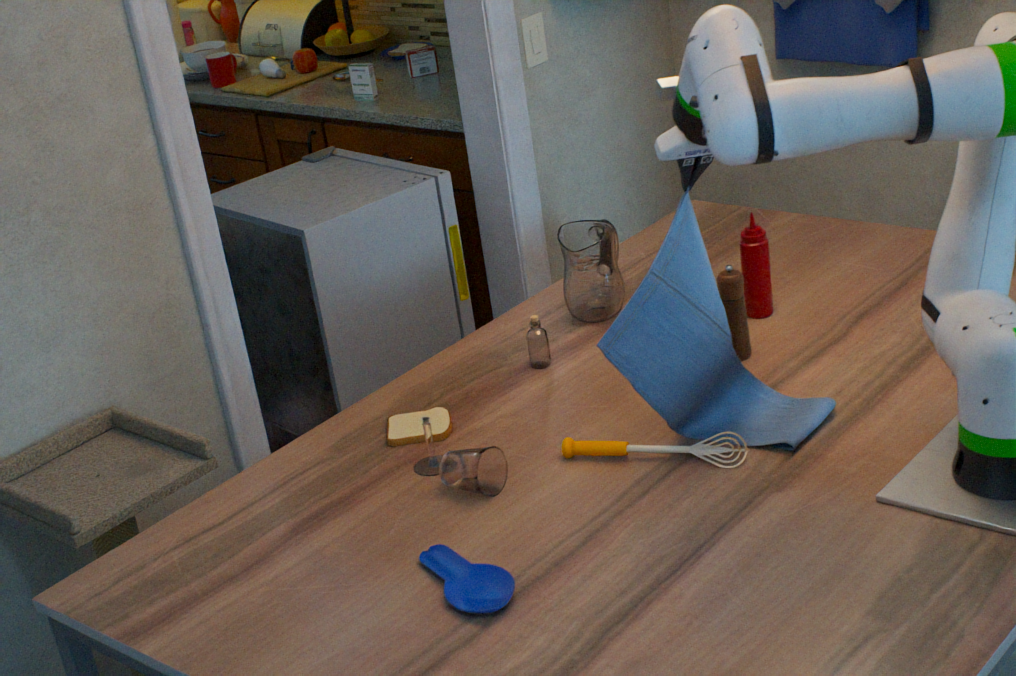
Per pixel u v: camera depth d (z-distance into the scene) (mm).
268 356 3782
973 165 2173
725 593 2049
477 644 2020
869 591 2007
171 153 2899
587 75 3863
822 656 1894
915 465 2266
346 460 2562
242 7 5047
